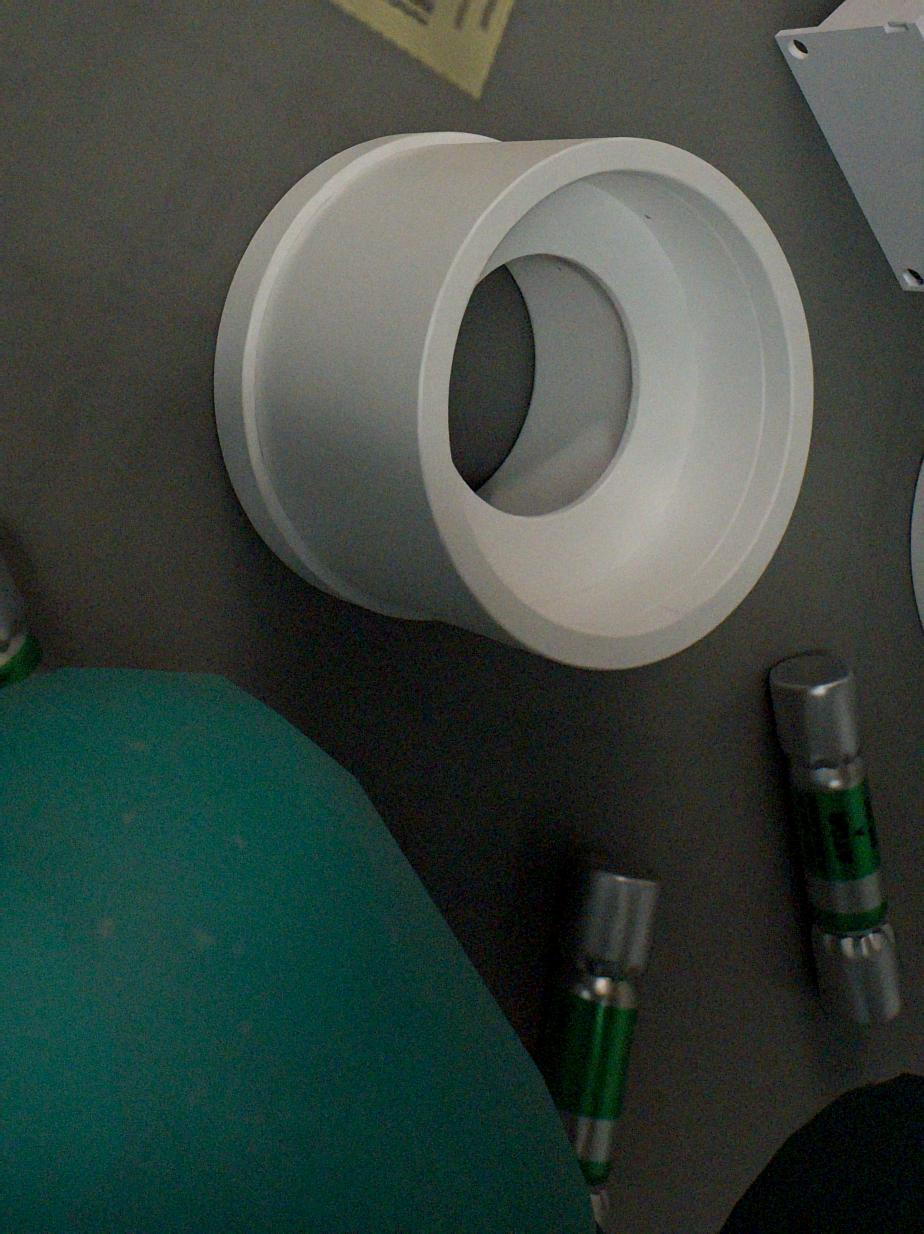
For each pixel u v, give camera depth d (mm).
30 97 215
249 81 233
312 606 233
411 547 198
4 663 196
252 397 220
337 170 231
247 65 233
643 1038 259
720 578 214
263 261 225
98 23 221
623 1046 241
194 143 228
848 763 270
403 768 239
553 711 254
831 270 294
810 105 293
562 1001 243
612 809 259
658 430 232
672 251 234
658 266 234
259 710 52
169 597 221
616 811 259
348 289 208
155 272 223
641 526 229
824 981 273
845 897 269
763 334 226
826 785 269
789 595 283
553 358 252
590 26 267
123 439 219
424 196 211
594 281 238
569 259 227
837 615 288
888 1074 287
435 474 191
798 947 278
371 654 237
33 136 215
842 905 269
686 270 234
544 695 253
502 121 257
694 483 231
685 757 268
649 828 263
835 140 293
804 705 269
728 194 219
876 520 295
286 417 214
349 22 243
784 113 290
